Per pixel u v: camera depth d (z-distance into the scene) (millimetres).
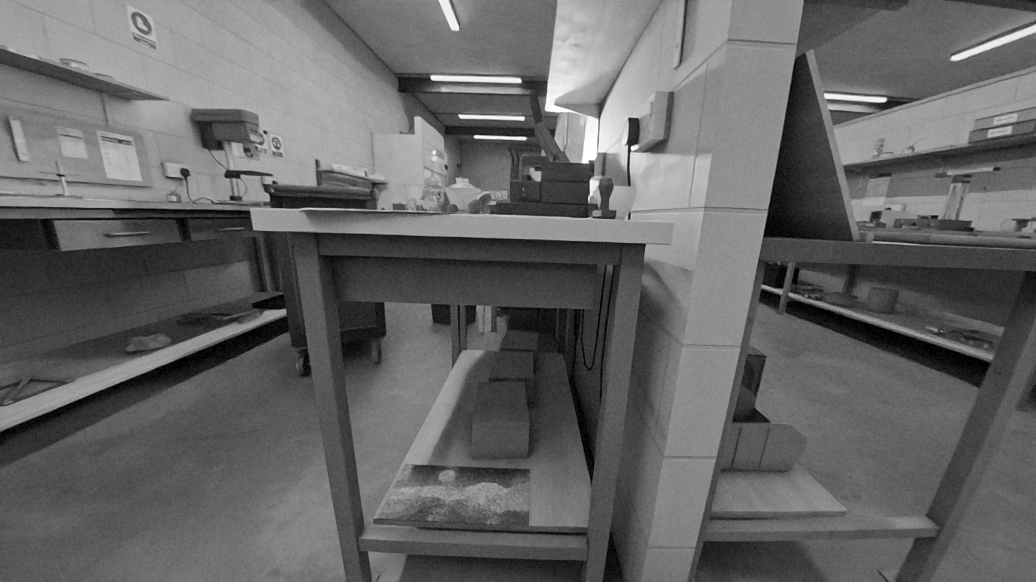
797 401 1656
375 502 1002
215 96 2414
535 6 3607
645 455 696
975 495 1046
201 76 2297
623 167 956
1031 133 1836
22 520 850
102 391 1507
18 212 1027
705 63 498
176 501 959
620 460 877
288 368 1837
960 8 3131
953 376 1960
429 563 827
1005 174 2113
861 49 4067
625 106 951
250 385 1639
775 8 429
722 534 704
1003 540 879
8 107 1395
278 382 1682
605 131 1218
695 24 532
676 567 670
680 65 587
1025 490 1057
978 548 860
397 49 4671
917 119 2677
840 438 1361
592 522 680
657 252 676
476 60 4949
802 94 502
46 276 1554
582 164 1785
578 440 1027
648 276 723
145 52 1937
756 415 1015
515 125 8455
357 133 4443
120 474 1040
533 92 866
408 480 844
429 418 1114
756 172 481
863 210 3156
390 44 4533
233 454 1167
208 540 849
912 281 2699
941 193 2500
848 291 3260
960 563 821
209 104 2371
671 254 607
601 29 792
